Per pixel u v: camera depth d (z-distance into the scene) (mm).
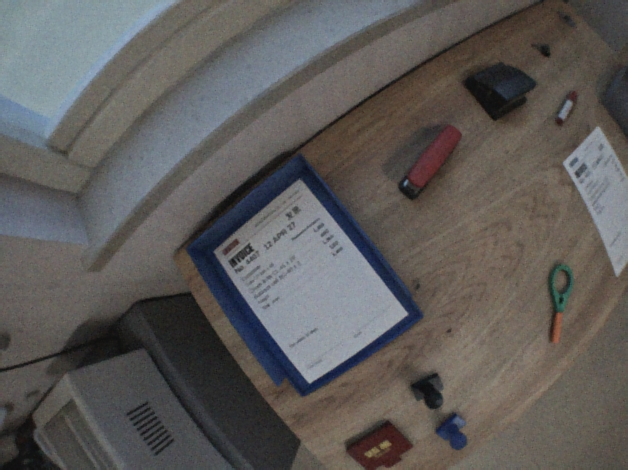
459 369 405
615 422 765
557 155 409
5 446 644
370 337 433
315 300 453
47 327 361
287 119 411
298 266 464
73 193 329
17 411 488
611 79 383
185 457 404
